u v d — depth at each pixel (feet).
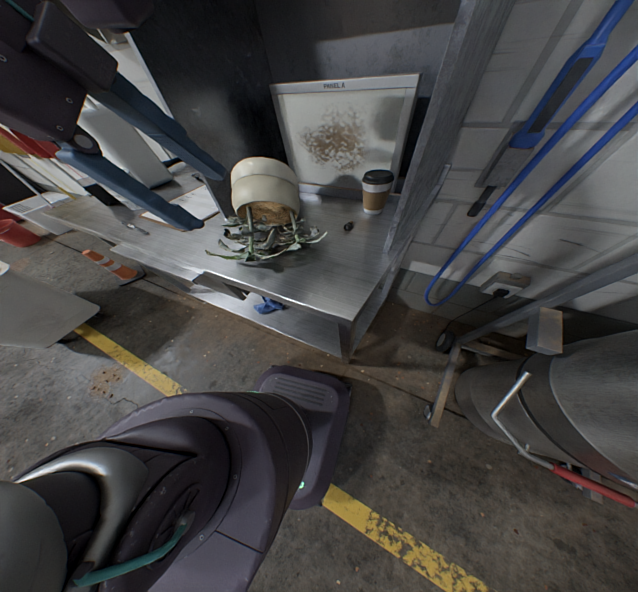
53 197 7.428
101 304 5.133
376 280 1.234
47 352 4.376
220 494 0.771
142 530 0.499
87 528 0.465
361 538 2.363
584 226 1.743
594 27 1.008
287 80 1.586
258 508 0.779
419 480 2.621
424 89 1.324
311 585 2.190
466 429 2.903
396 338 3.853
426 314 4.115
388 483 2.630
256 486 0.818
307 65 1.460
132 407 3.507
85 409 3.558
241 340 4.129
